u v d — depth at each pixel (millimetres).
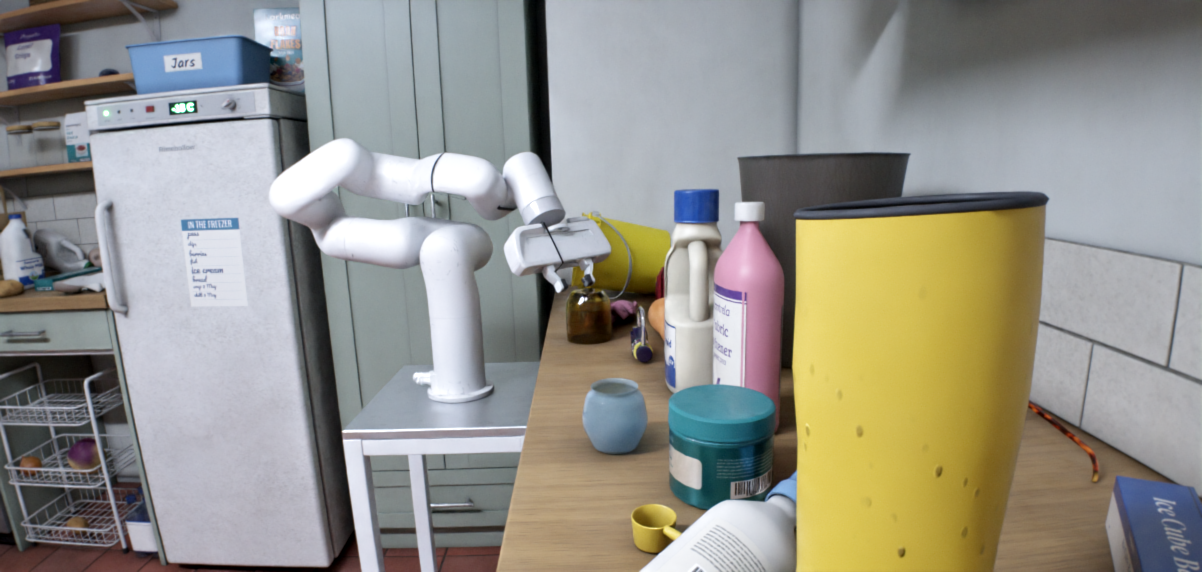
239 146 1591
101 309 1723
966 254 218
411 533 2019
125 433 2416
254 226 1635
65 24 2075
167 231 1632
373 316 1830
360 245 1138
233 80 1659
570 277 1629
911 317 229
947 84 891
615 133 1556
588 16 1498
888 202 291
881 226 229
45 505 2048
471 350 1154
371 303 1822
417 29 1662
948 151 901
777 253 865
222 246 1644
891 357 236
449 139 1731
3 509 1871
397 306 1826
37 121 2151
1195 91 478
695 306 764
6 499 1870
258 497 1798
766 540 379
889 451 245
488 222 1780
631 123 1552
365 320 1832
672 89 1537
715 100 1544
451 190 1077
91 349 1768
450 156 1089
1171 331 517
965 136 855
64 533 2050
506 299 1827
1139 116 549
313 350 1819
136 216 1621
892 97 1063
